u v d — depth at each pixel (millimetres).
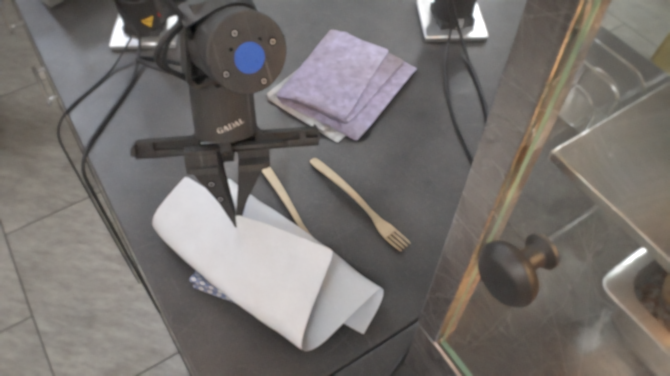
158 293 581
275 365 540
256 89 431
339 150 700
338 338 558
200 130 501
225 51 409
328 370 538
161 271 596
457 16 808
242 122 500
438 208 652
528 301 257
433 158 695
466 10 803
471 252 329
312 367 540
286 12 859
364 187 667
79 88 755
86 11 853
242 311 572
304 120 721
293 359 544
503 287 259
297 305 514
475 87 771
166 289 584
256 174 516
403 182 673
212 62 408
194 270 598
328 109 708
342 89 737
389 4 876
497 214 301
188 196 607
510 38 835
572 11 194
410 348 495
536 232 273
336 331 562
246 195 533
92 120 721
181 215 596
